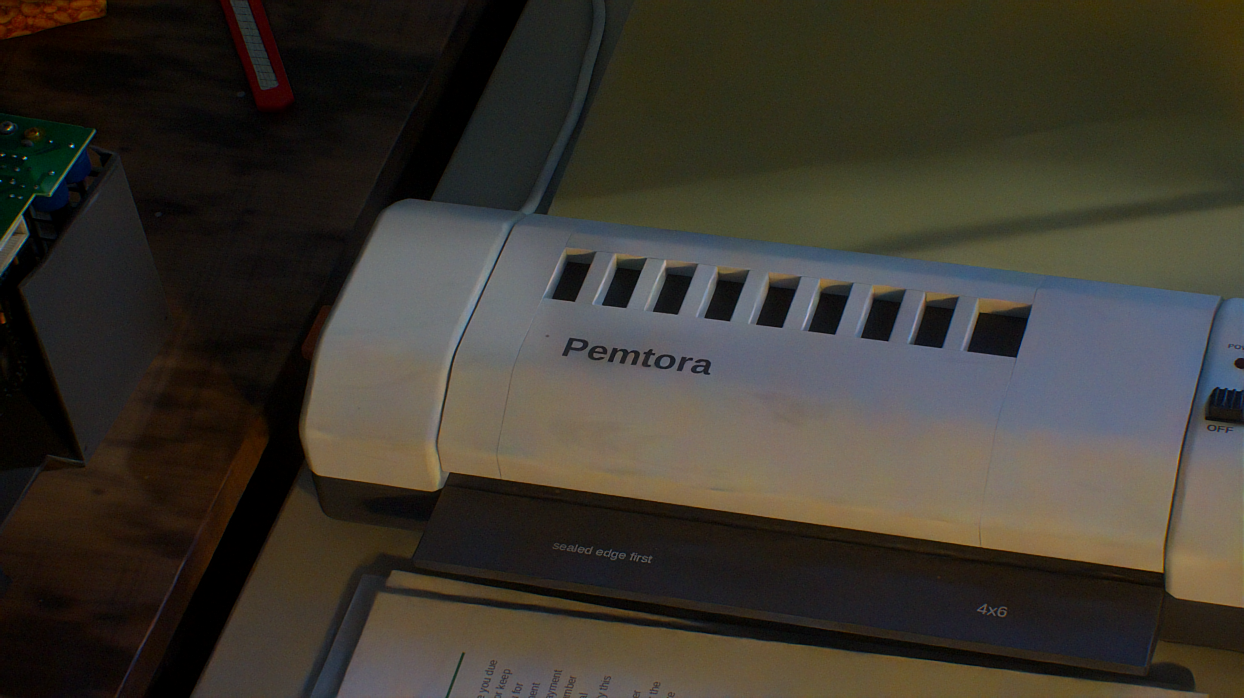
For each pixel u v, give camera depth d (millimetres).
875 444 1062
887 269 1110
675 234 1141
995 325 1096
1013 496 1048
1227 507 1031
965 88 1274
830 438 1066
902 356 1080
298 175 1253
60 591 1116
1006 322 1096
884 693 1065
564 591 1119
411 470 1108
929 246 1215
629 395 1085
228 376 1181
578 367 1092
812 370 1080
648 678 1080
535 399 1092
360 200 1239
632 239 1133
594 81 1303
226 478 1146
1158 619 1041
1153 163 1233
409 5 1318
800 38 1305
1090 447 1046
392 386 1104
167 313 1194
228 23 1314
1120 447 1043
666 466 1077
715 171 1255
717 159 1260
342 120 1273
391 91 1282
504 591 1116
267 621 1123
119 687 1084
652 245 1129
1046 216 1219
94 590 1115
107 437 1166
